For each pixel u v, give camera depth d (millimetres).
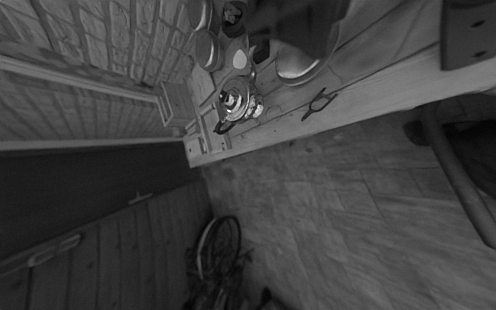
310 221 1347
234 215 2178
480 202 536
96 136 1600
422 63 243
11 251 1357
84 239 1517
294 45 174
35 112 1060
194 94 704
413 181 918
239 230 2075
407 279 1037
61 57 818
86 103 1021
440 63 233
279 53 294
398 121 909
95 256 1546
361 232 1113
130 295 1678
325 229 1271
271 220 1673
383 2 263
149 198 1914
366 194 1047
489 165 648
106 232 1606
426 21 242
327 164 1166
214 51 446
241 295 2309
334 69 301
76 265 1480
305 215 1370
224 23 454
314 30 157
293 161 1362
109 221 1630
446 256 928
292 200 1437
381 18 265
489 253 864
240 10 414
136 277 1717
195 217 2339
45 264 1400
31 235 1402
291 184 1416
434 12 239
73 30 616
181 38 681
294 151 1340
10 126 1189
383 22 262
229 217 1944
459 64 222
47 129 1293
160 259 1885
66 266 1451
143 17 589
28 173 1447
